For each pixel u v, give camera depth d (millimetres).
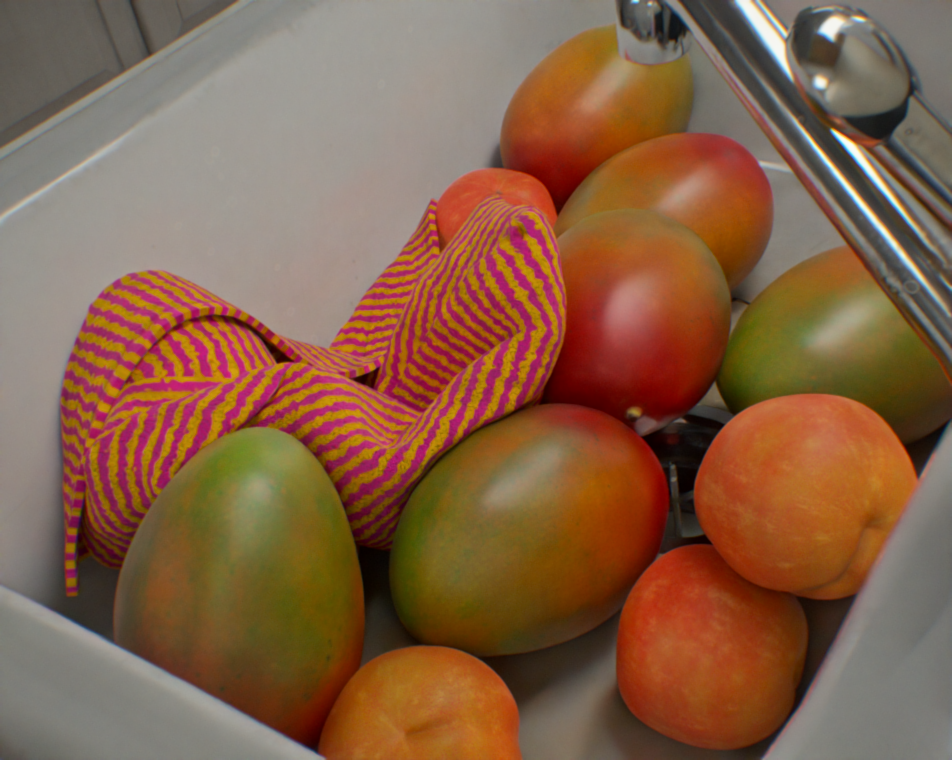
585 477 516
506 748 472
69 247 581
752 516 452
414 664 477
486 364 541
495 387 537
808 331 581
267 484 474
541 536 501
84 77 2195
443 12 771
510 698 490
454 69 792
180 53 644
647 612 490
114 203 596
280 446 493
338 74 705
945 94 739
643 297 570
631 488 530
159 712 332
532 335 540
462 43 793
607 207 693
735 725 480
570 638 545
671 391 573
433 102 781
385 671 478
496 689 482
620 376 563
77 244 584
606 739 531
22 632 360
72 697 340
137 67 678
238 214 663
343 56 705
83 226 585
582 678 556
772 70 338
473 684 474
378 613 600
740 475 457
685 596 484
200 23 2394
